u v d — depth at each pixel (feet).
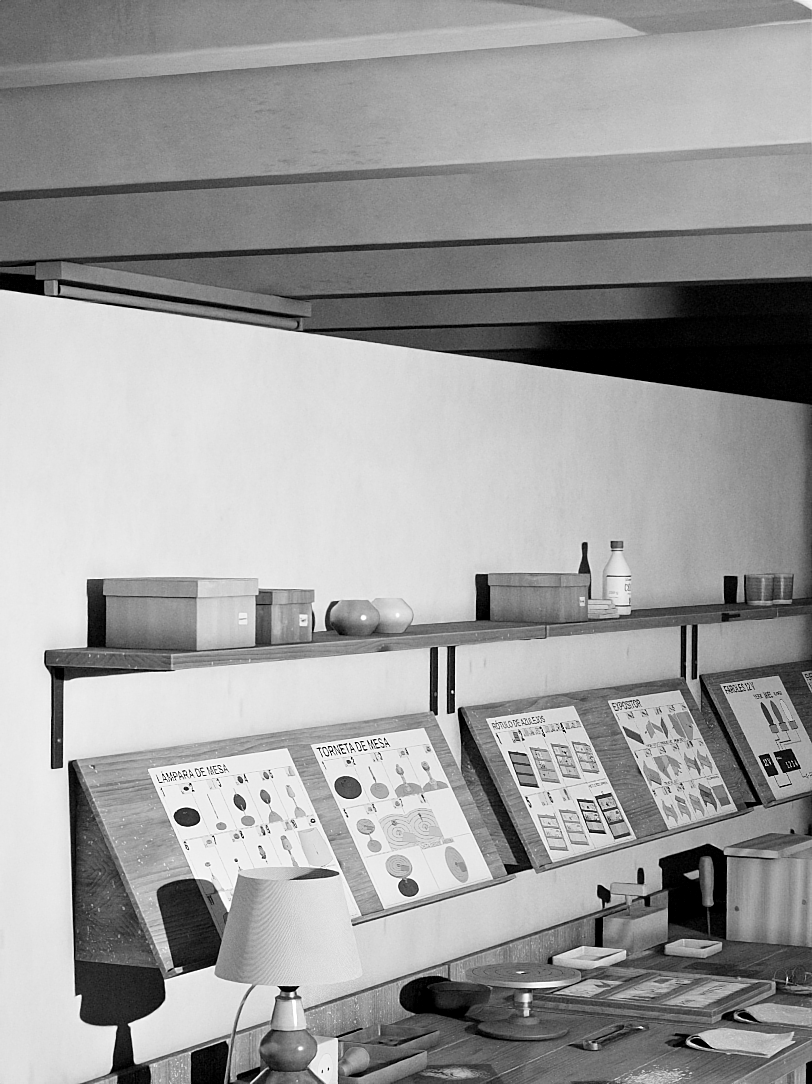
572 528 17.642
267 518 13.957
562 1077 13.703
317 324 27.709
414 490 15.515
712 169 18.080
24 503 11.965
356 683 14.882
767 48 14.120
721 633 20.276
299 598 13.054
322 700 14.524
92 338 12.449
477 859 15.186
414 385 15.502
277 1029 12.050
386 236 19.220
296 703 14.260
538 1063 14.055
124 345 12.698
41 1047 12.128
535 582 16.015
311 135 15.383
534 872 17.134
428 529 15.687
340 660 14.708
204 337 13.363
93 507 12.471
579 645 17.769
